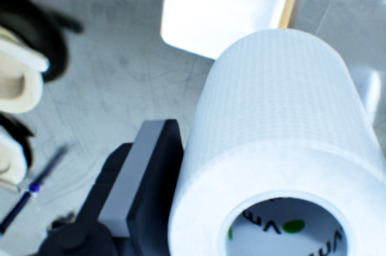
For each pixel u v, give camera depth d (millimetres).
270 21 400
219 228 103
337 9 428
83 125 625
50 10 533
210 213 102
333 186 96
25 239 843
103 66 555
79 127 629
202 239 104
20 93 585
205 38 440
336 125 103
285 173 96
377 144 113
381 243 100
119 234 98
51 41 559
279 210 134
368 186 96
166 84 541
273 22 398
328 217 120
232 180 98
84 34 537
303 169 96
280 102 109
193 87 531
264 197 99
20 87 590
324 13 434
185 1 430
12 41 531
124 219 96
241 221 123
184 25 444
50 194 739
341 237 108
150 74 540
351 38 440
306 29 449
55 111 626
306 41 150
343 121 107
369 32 431
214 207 101
